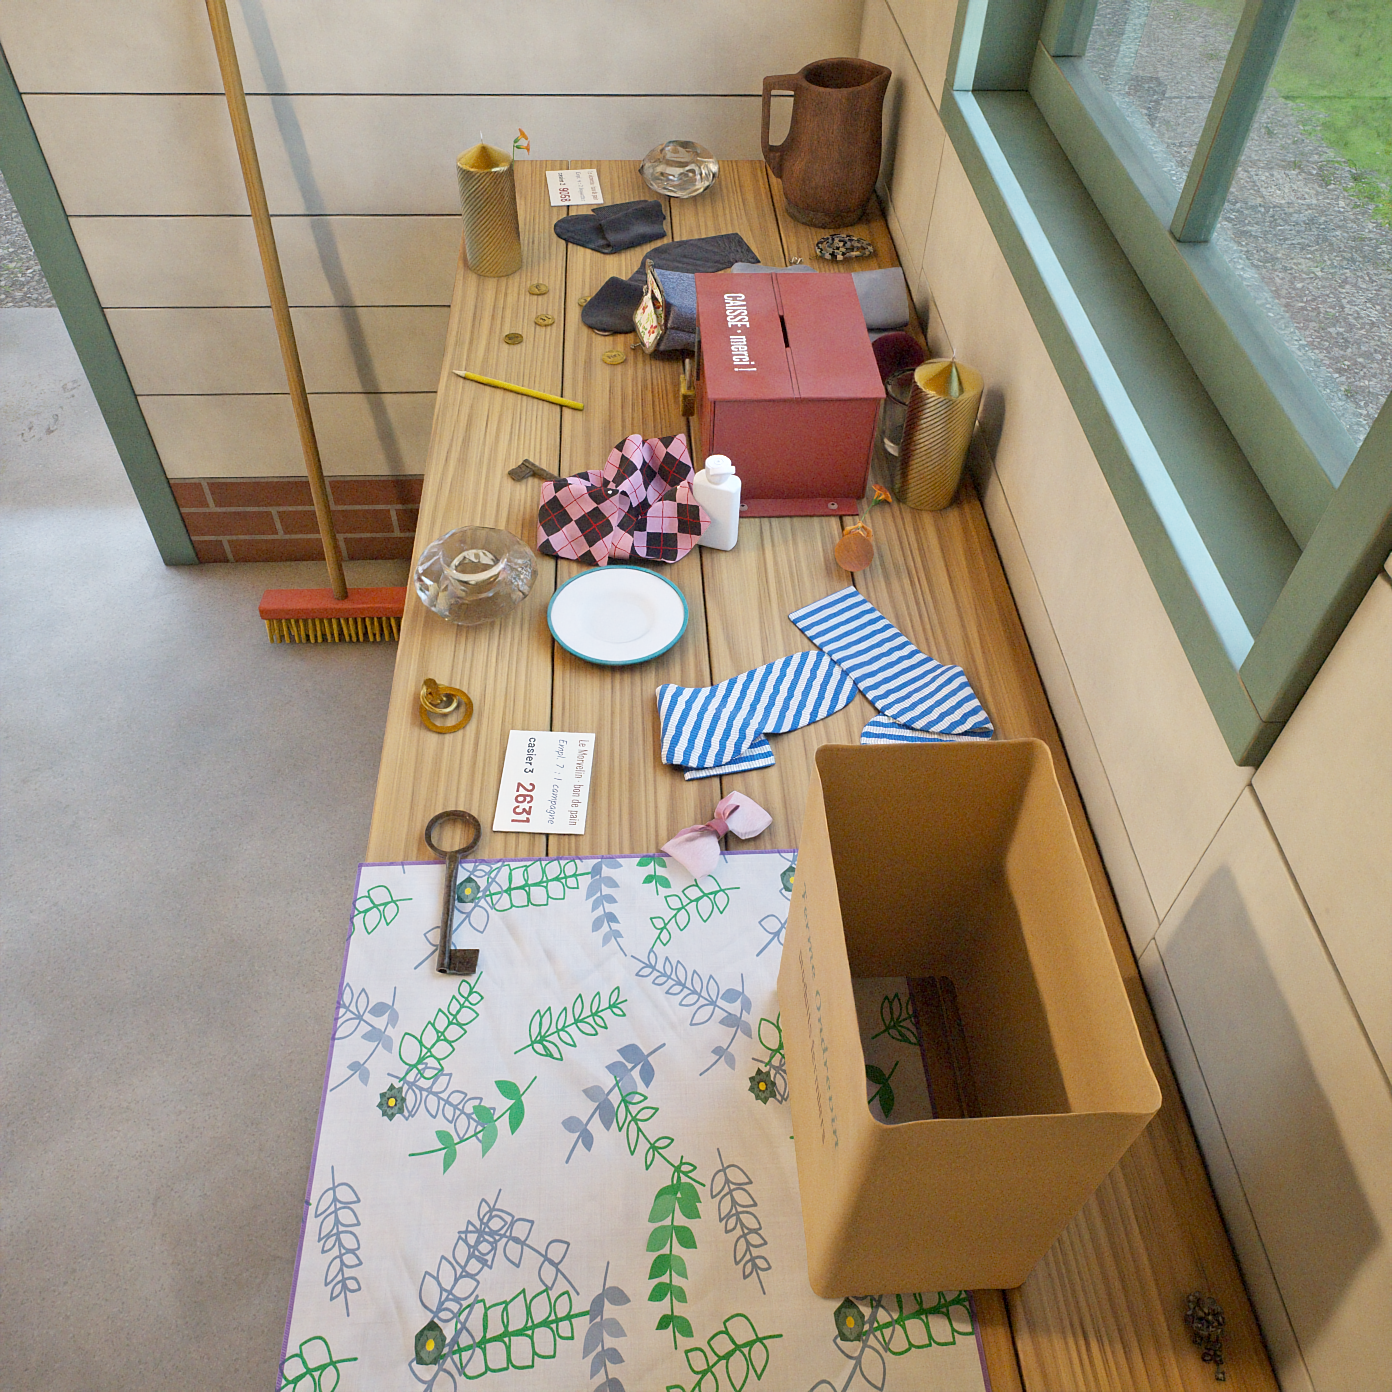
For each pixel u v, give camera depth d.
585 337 1.375
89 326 2.001
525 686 1.011
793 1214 0.726
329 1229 0.713
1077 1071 0.606
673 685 0.993
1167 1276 0.708
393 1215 0.720
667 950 0.845
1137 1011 0.823
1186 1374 0.674
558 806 0.925
